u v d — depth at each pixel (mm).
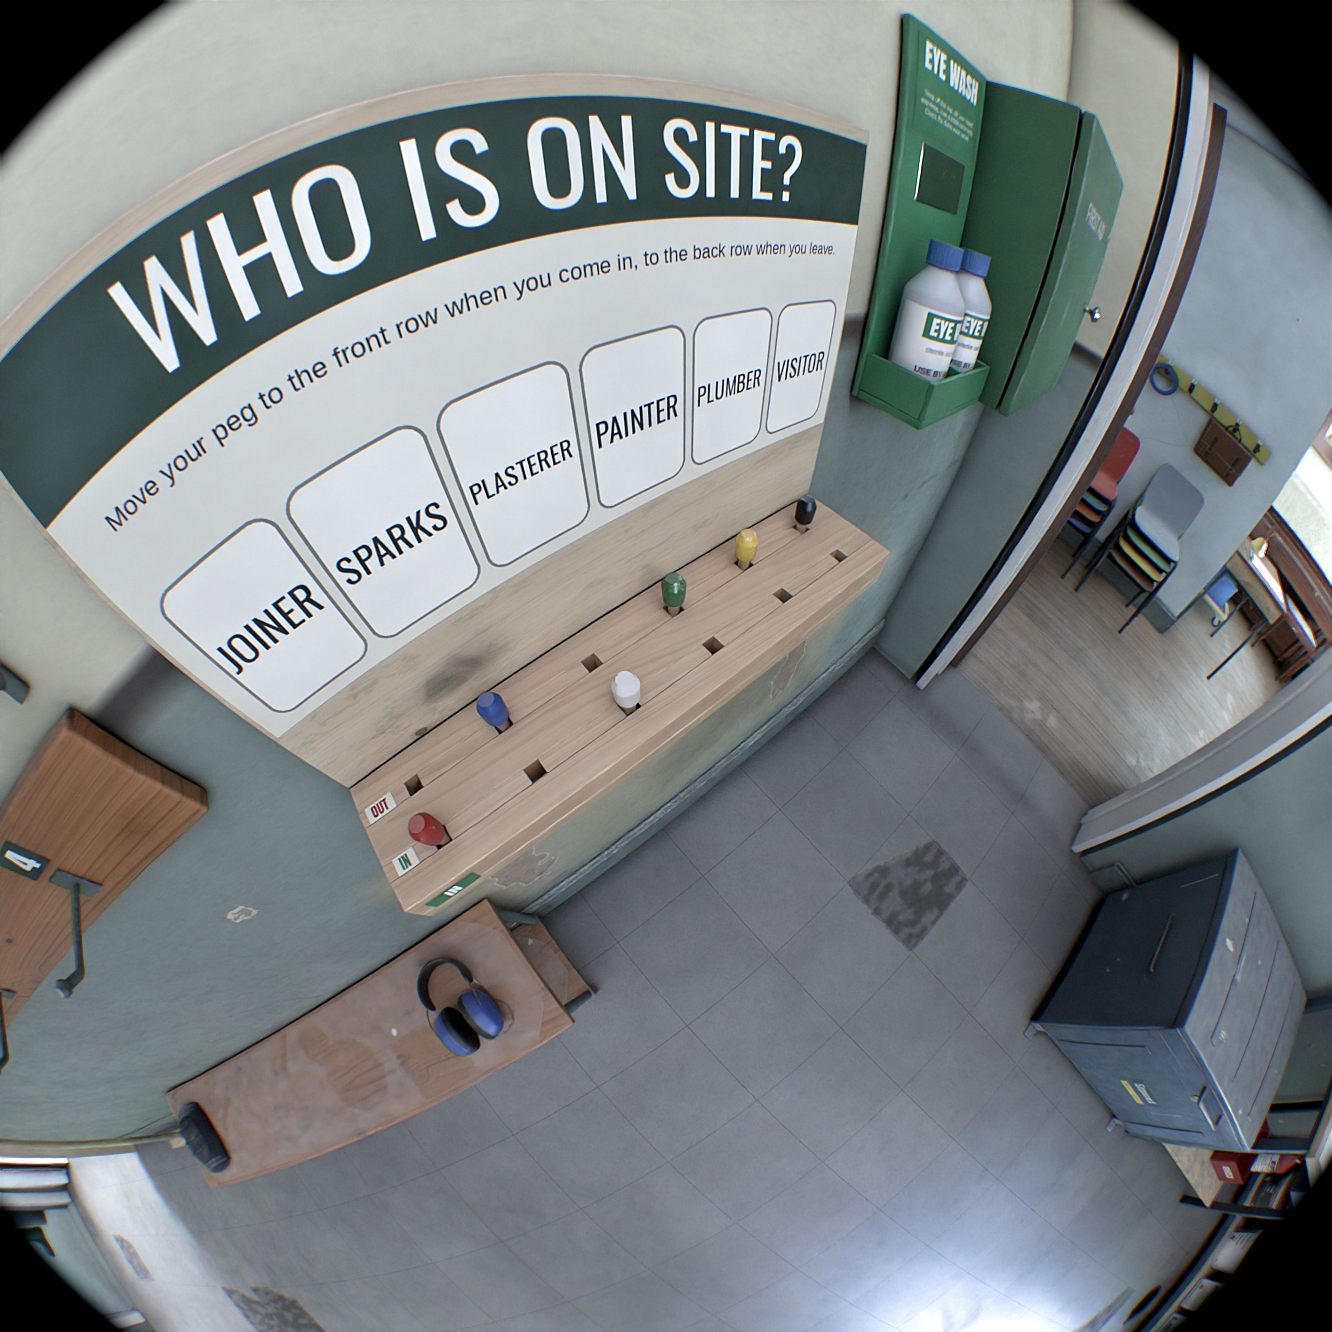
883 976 1049
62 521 91
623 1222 709
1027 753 1343
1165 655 1509
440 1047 667
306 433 169
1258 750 451
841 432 502
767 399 363
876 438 568
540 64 85
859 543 485
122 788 177
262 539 187
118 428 94
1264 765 440
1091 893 1052
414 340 172
